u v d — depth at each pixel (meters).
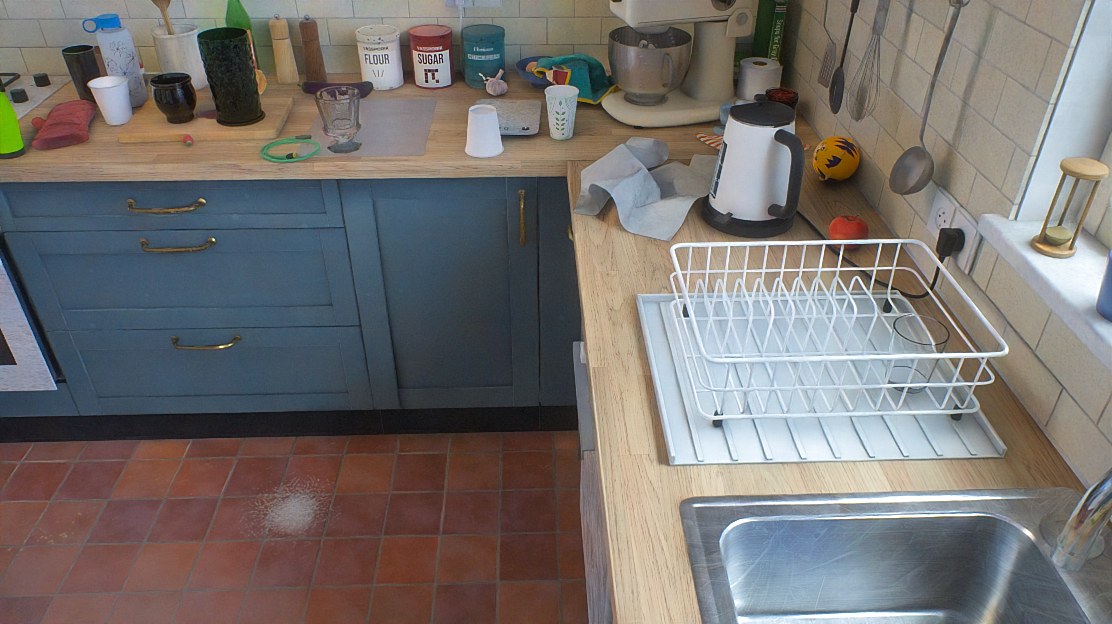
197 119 1.978
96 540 2.103
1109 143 1.128
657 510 1.005
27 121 2.018
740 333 1.303
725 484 1.041
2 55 2.270
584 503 1.879
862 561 1.037
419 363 2.220
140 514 2.175
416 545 2.097
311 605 1.950
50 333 2.109
